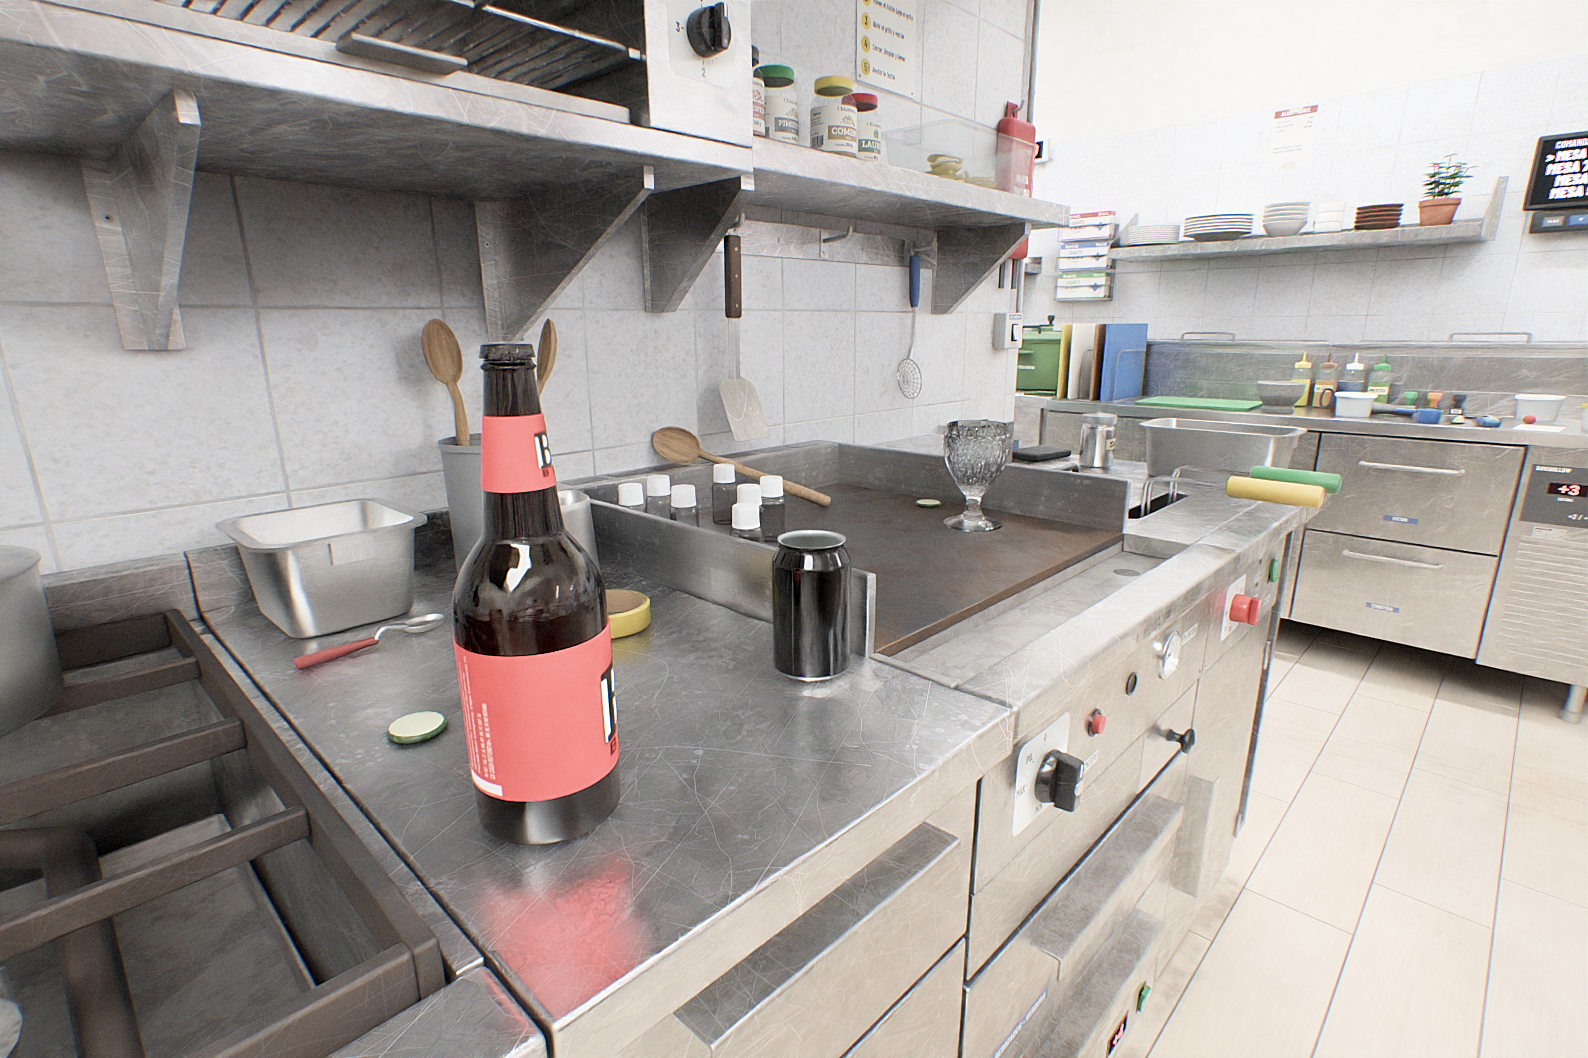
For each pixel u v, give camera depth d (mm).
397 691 643
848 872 475
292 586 726
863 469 1429
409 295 945
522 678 416
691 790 504
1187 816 1170
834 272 1474
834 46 1374
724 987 439
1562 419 2488
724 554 824
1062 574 987
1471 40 2701
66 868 541
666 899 407
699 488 1235
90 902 387
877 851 495
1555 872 1728
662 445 1240
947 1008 682
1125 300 3666
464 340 1003
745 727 584
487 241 989
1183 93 3334
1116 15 3457
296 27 656
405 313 946
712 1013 422
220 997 643
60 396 740
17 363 716
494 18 638
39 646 561
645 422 1227
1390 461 2480
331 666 691
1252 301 3303
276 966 673
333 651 702
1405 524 2483
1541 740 2271
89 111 561
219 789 855
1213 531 1128
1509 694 2552
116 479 779
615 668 686
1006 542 1069
